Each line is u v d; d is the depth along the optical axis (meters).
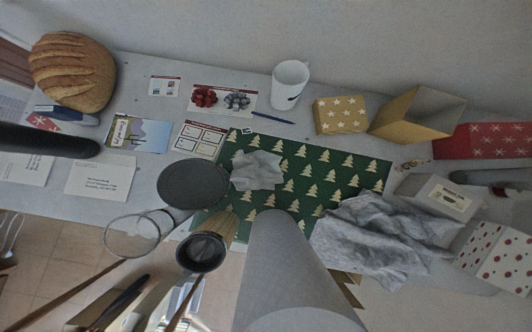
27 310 0.995
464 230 0.307
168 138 0.324
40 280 1.009
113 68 0.316
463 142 0.273
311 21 0.219
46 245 1.026
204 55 0.328
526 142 0.263
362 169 0.322
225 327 0.987
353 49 0.252
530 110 0.322
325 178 0.321
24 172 0.319
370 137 0.328
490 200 0.317
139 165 0.323
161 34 0.291
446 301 0.397
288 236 0.182
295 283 0.105
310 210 0.316
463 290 0.304
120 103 0.334
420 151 0.325
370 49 0.247
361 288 0.658
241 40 0.273
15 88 0.844
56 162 0.324
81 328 0.862
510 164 0.323
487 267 0.258
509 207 0.316
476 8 0.174
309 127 0.329
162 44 0.317
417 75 0.282
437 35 0.209
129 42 0.329
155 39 0.307
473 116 0.331
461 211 0.271
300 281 0.107
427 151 0.325
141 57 0.342
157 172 0.322
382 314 0.542
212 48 0.304
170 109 0.333
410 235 0.271
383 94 0.335
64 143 0.264
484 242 0.273
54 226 1.035
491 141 0.264
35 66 0.249
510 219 0.315
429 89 0.250
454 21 0.190
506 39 0.199
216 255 0.203
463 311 0.365
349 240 0.307
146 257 1.020
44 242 1.027
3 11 0.303
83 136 0.328
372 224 0.307
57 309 0.996
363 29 0.218
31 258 1.020
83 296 1.002
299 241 0.175
